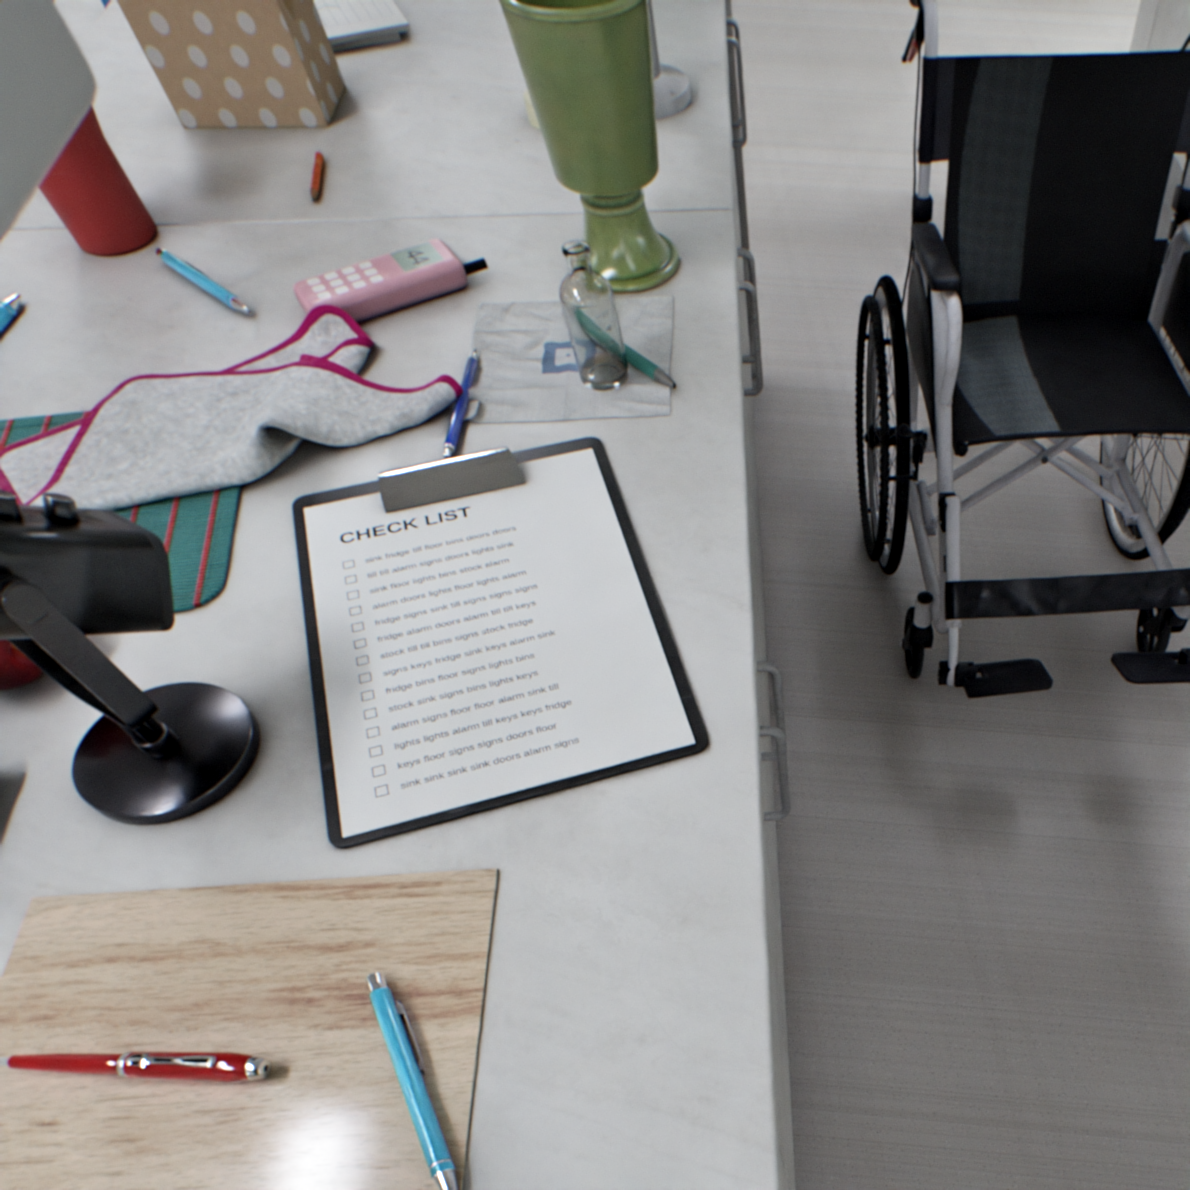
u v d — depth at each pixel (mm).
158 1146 408
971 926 1657
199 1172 403
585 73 604
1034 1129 1484
